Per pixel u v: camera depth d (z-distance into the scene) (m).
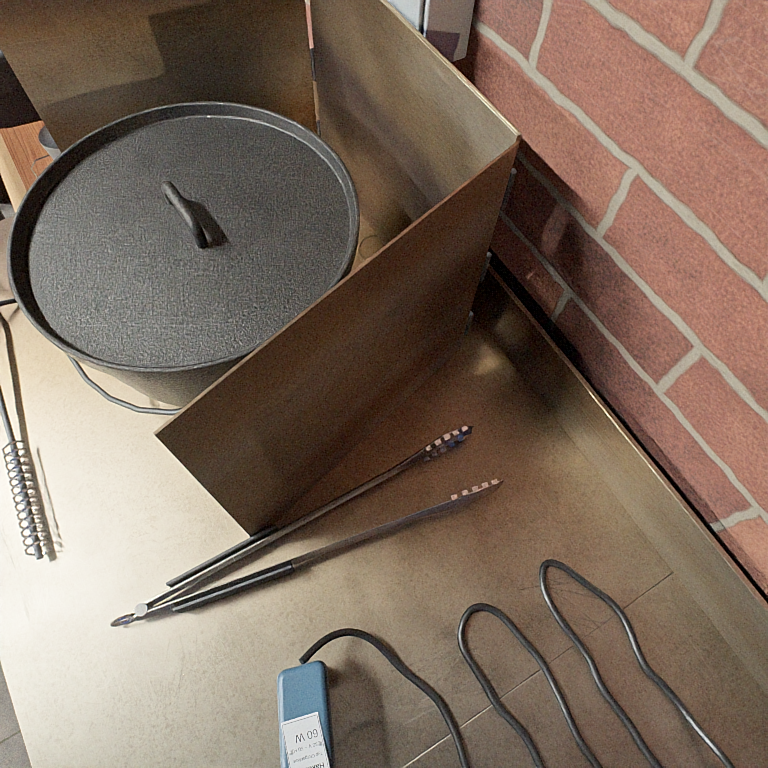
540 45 0.432
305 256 0.522
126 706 0.502
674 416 0.496
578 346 0.576
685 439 0.497
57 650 0.520
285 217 0.540
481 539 0.575
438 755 0.490
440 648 0.529
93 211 0.540
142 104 0.650
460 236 0.438
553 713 0.506
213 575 0.554
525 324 0.597
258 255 0.519
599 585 0.557
